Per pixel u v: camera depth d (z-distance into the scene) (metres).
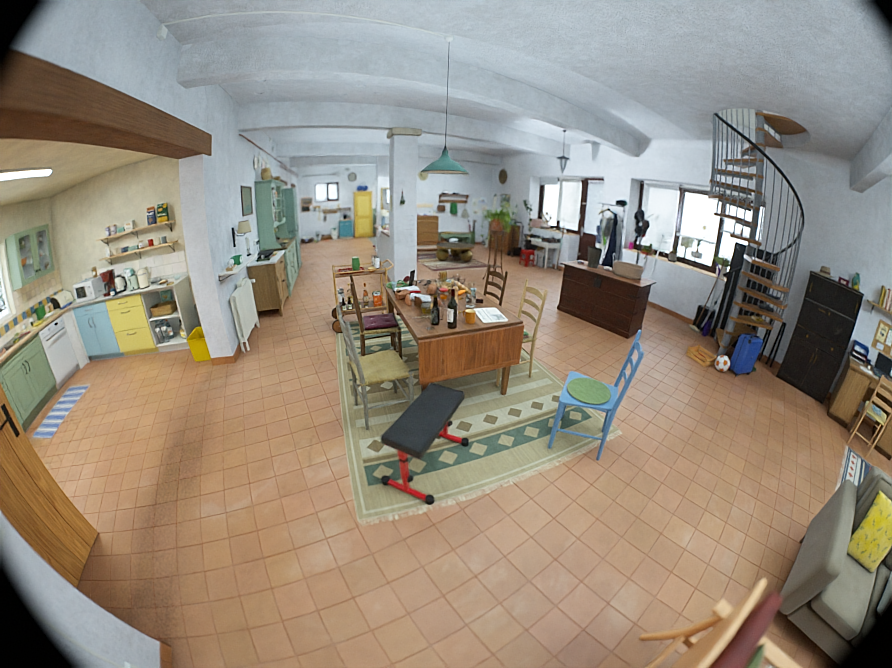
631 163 5.038
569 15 1.433
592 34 1.628
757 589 0.336
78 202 1.878
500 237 9.353
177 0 0.628
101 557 0.553
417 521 1.521
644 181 5.142
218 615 0.702
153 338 2.775
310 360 3.129
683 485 1.599
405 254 5.071
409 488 1.708
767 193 2.738
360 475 1.805
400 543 1.374
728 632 0.267
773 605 0.243
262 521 1.336
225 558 1.030
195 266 2.424
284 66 1.722
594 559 1.235
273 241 4.648
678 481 1.642
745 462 1.628
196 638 0.517
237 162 3.188
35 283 1.382
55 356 1.568
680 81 1.942
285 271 4.814
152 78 0.940
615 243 5.686
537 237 8.224
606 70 2.228
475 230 10.595
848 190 1.452
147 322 2.672
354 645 0.791
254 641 0.656
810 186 2.034
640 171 4.893
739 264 3.392
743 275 2.825
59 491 0.492
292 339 3.558
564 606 1.002
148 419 1.816
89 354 2.257
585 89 2.865
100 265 2.383
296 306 4.628
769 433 1.839
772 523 1.030
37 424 0.966
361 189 11.304
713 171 2.690
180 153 1.791
